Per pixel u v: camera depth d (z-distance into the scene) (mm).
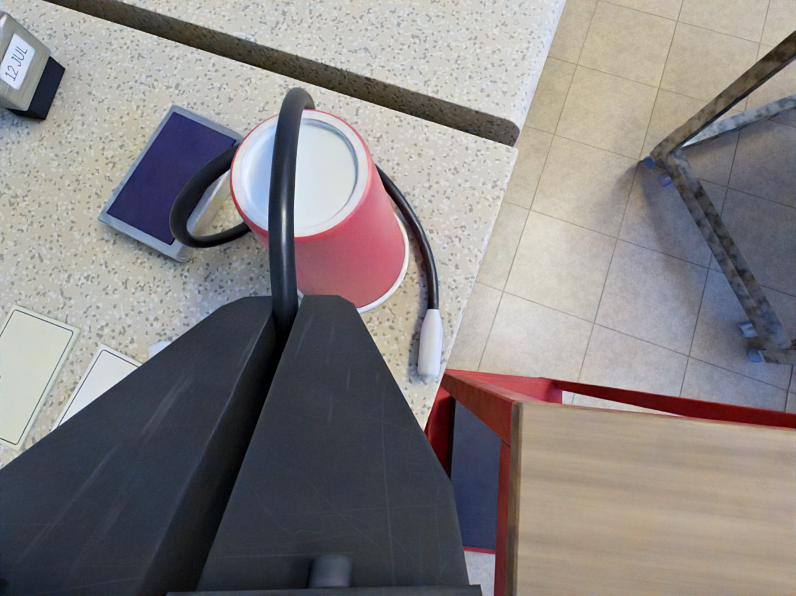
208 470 59
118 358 206
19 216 225
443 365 202
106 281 216
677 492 174
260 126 125
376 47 240
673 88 1239
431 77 235
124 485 53
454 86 233
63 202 226
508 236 1160
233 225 220
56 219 224
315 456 57
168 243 205
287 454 57
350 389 70
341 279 157
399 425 63
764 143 1193
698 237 1141
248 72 240
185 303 212
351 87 252
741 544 169
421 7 245
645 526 172
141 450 58
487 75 234
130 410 65
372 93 250
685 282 1117
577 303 1114
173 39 273
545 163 1202
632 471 176
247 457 57
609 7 1306
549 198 1179
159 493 52
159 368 75
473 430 818
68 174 230
